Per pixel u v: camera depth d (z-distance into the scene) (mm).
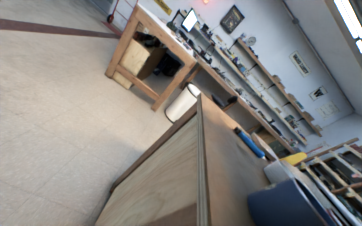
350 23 1755
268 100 3630
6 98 788
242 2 2614
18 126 740
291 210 159
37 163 694
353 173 2886
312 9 2138
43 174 682
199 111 381
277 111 3548
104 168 896
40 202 615
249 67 3235
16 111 779
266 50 3005
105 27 2579
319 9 2043
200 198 168
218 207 156
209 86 3602
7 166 620
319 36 2456
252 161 367
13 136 700
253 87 3190
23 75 941
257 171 339
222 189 185
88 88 1266
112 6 2882
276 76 3099
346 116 3613
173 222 193
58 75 1137
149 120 1575
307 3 2125
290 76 3242
